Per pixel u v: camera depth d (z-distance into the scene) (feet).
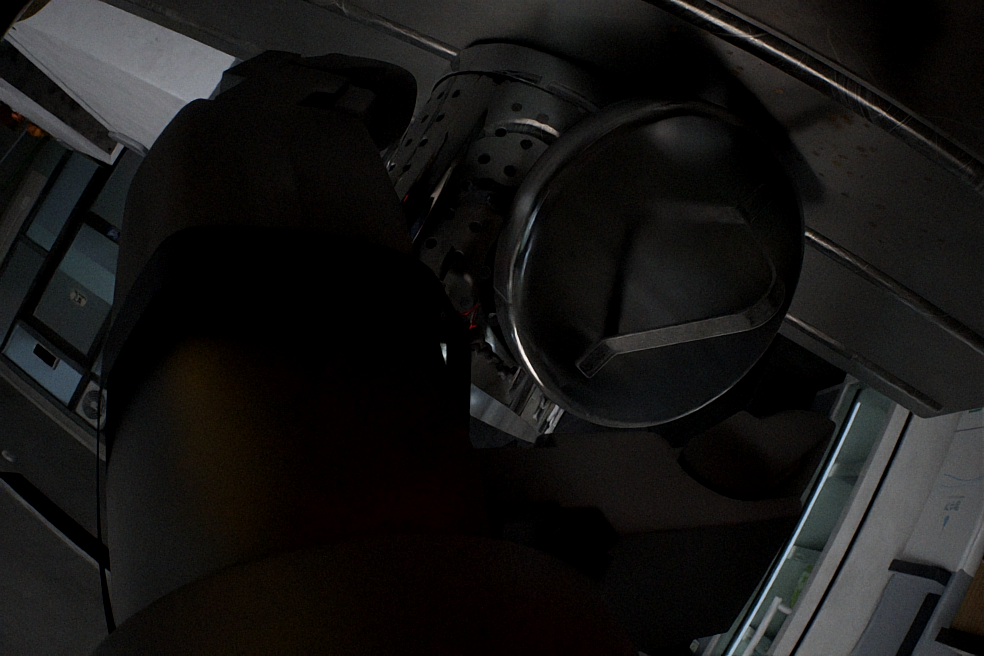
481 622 0.177
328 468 0.229
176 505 0.215
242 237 0.249
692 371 0.900
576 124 0.780
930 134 0.646
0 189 21.292
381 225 0.304
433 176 0.910
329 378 0.248
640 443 0.381
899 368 1.240
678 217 0.805
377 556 0.187
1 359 21.151
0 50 4.977
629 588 0.336
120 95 2.636
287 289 0.259
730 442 0.404
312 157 0.321
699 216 0.814
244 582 0.178
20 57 5.131
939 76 0.350
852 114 0.705
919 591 6.207
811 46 0.399
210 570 0.205
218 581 0.179
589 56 0.898
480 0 0.900
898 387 1.298
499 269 0.806
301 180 0.302
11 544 11.676
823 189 0.876
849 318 1.182
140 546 0.220
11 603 9.849
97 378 20.815
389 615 0.172
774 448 0.411
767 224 0.850
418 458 0.246
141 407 0.236
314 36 1.280
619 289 0.817
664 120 0.752
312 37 1.289
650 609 0.353
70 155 22.263
